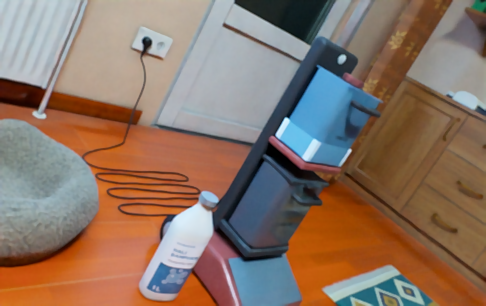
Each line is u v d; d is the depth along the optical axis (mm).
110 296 923
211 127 2218
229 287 1046
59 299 850
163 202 1398
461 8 2893
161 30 1722
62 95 1595
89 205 995
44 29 1319
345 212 2258
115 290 946
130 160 1550
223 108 2227
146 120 1917
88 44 1567
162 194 1443
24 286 836
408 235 2458
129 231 1166
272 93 2405
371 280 1642
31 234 834
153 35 1697
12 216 813
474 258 2233
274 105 2472
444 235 2338
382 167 2608
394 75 2249
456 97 2423
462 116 2355
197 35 1872
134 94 1805
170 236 934
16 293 813
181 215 939
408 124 2540
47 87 1559
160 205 1363
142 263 1073
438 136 2430
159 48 1758
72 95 1628
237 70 2144
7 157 1100
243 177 1125
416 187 2464
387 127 2621
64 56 1445
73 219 936
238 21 1956
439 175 2393
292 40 2244
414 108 2529
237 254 1128
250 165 1115
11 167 1105
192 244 939
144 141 1769
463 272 2286
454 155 2356
